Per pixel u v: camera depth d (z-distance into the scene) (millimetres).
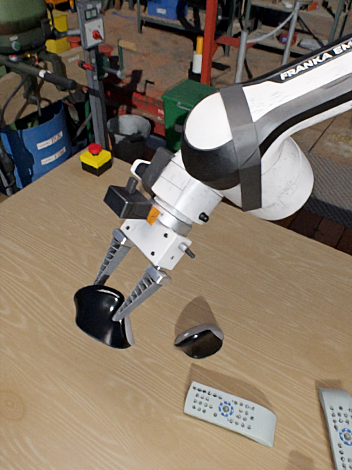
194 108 373
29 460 625
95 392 708
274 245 998
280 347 787
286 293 887
